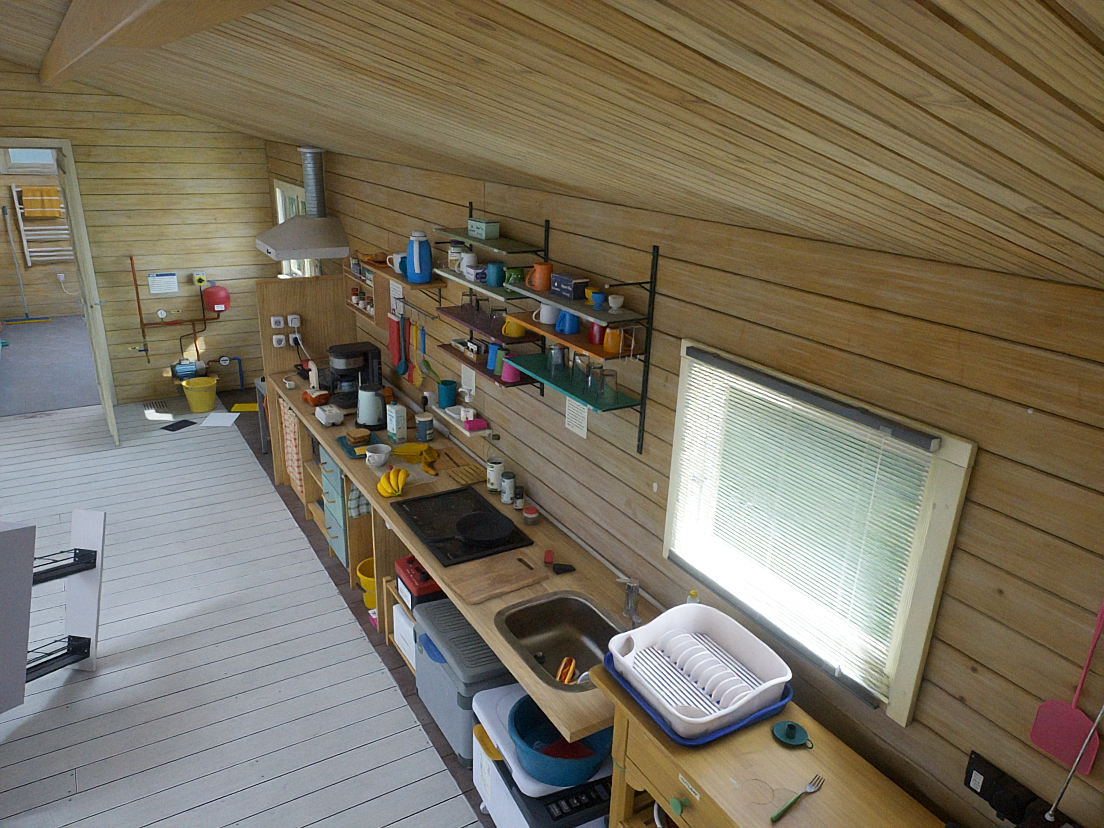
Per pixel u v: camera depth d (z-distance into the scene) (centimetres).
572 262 289.6
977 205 98.8
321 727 326.2
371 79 137.0
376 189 452.1
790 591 226.8
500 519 326.4
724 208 183.2
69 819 282.0
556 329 275.5
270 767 305.8
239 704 337.3
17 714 328.7
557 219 293.8
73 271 917.2
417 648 322.7
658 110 95.2
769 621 222.9
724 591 238.6
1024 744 170.0
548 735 260.3
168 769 303.7
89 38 115.6
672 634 231.0
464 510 339.5
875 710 202.3
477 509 340.7
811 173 108.0
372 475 370.1
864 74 61.4
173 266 652.4
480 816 287.5
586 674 252.7
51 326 883.1
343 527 407.6
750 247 213.7
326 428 422.8
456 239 348.5
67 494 511.4
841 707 212.7
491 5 70.4
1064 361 150.5
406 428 406.3
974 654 176.2
